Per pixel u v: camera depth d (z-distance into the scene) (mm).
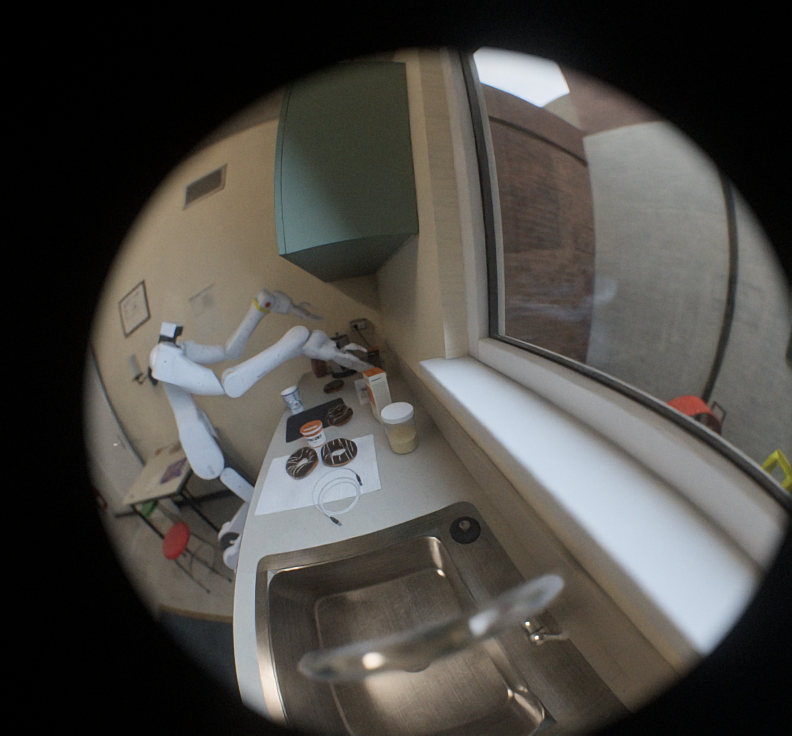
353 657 54
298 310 851
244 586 227
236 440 1255
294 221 298
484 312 431
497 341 429
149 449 786
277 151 173
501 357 393
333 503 444
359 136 231
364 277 1207
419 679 206
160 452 812
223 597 601
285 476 510
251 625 163
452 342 489
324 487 479
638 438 181
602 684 85
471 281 402
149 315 515
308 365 1311
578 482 180
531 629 177
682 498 129
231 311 906
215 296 801
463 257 396
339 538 367
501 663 196
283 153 184
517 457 223
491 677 203
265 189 621
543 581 96
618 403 202
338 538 367
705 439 121
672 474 143
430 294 479
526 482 214
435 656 56
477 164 263
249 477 785
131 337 452
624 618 132
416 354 758
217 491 1298
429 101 167
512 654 174
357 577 366
